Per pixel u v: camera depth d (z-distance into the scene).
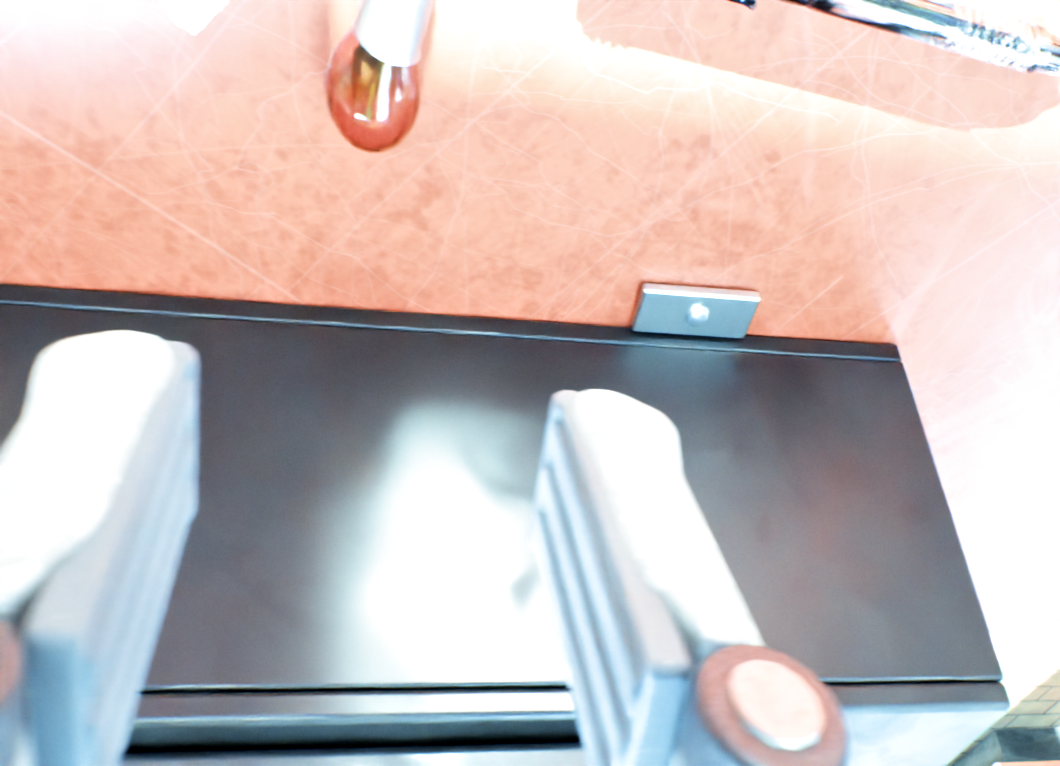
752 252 0.283
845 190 0.269
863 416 0.299
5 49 0.216
